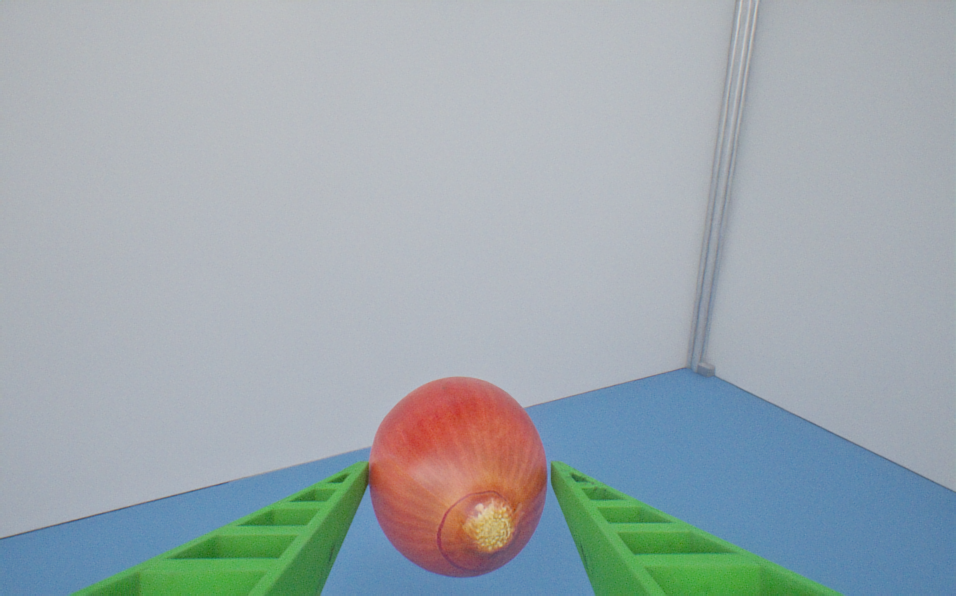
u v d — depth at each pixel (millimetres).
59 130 285
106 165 300
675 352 596
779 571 69
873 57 372
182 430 368
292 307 376
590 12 408
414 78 363
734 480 377
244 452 395
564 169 445
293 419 405
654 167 491
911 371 373
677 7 444
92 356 328
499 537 101
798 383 472
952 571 283
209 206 331
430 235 408
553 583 284
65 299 311
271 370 384
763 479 377
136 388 346
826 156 417
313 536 81
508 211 433
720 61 486
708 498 356
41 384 320
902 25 351
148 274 327
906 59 351
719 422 469
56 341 316
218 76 310
